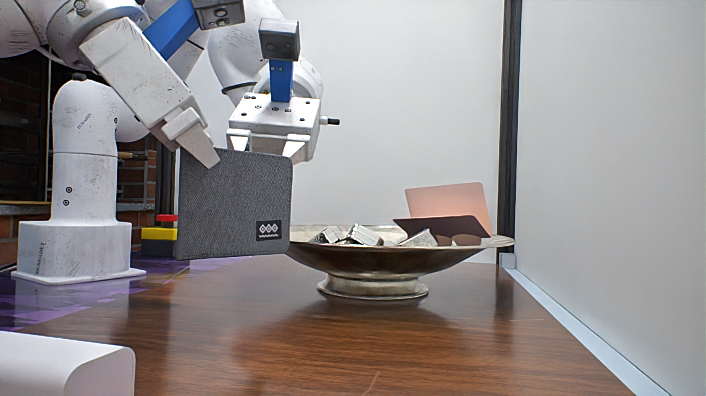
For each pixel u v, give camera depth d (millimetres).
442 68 983
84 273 648
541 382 323
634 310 375
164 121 372
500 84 964
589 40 507
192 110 367
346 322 460
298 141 523
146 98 363
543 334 442
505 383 319
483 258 964
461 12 979
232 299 548
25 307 502
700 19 296
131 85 362
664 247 330
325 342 395
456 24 980
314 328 436
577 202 529
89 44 360
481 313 516
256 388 297
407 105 994
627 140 398
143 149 2236
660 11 348
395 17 1001
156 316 464
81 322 438
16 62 2186
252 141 541
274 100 578
